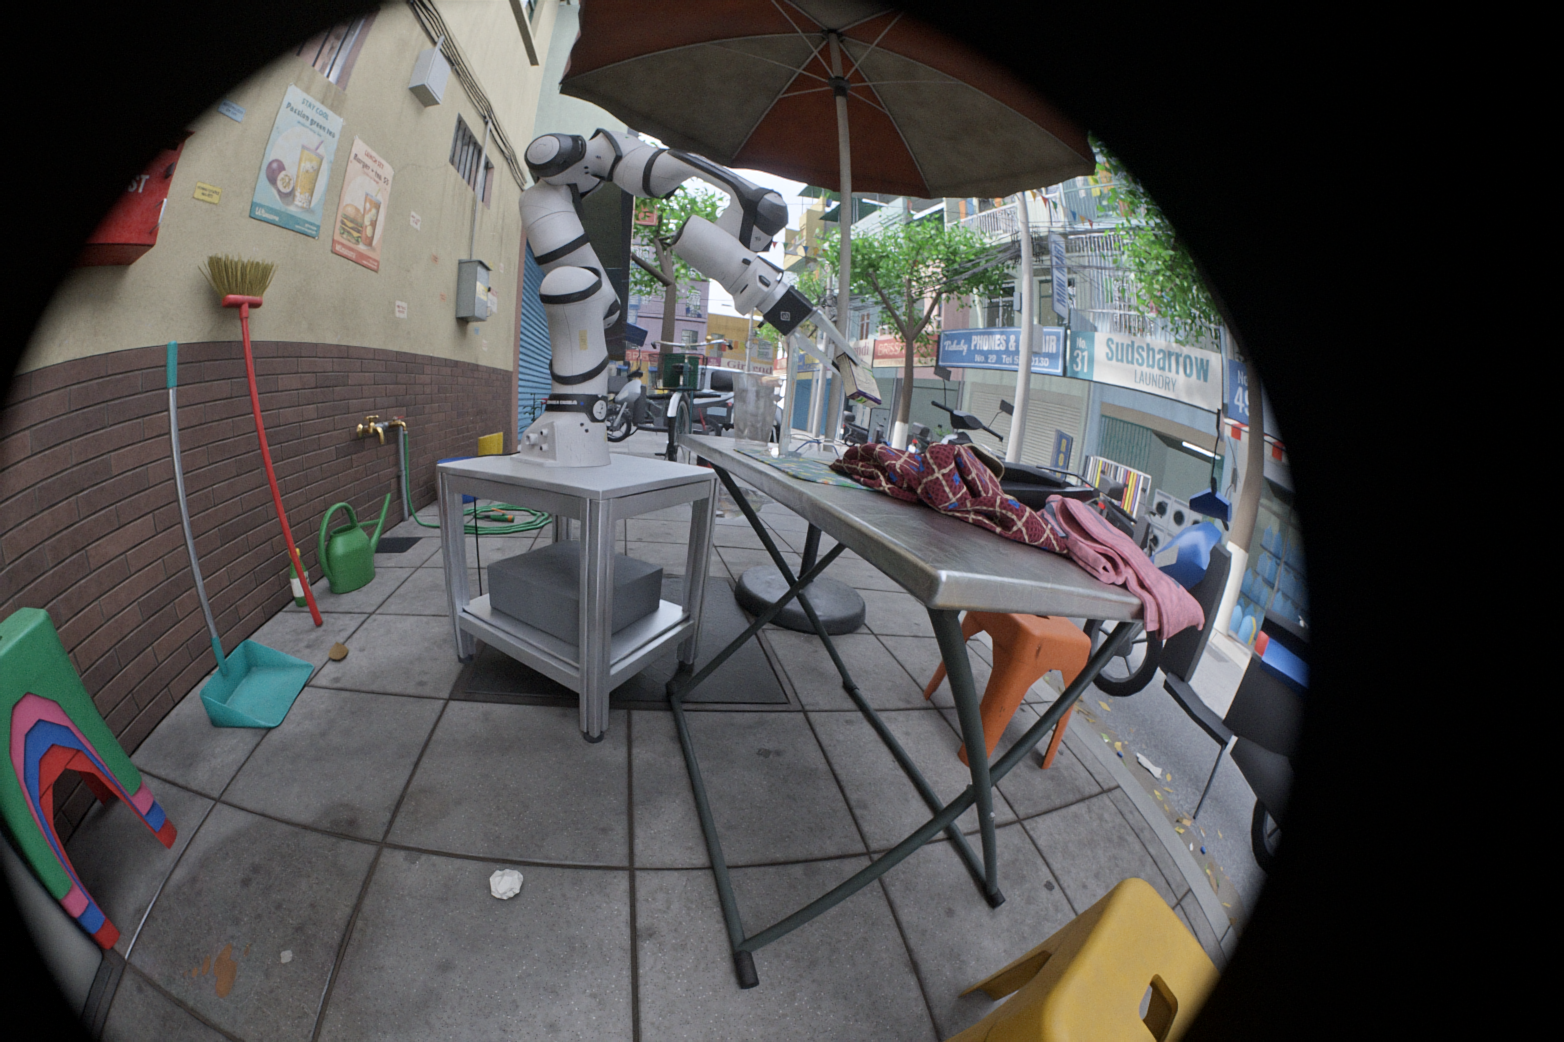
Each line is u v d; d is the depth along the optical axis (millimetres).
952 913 539
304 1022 338
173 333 559
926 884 598
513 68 1702
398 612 1324
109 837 417
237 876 490
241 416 944
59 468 334
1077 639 694
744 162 1462
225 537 978
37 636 235
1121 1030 101
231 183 454
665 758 868
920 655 1285
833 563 2006
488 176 2333
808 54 630
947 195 1134
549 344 6678
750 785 811
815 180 1395
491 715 941
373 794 710
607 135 509
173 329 552
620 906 587
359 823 649
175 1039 209
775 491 395
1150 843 529
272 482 985
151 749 648
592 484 697
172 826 500
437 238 1889
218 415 840
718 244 547
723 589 1618
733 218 546
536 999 451
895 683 1136
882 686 1120
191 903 410
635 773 829
